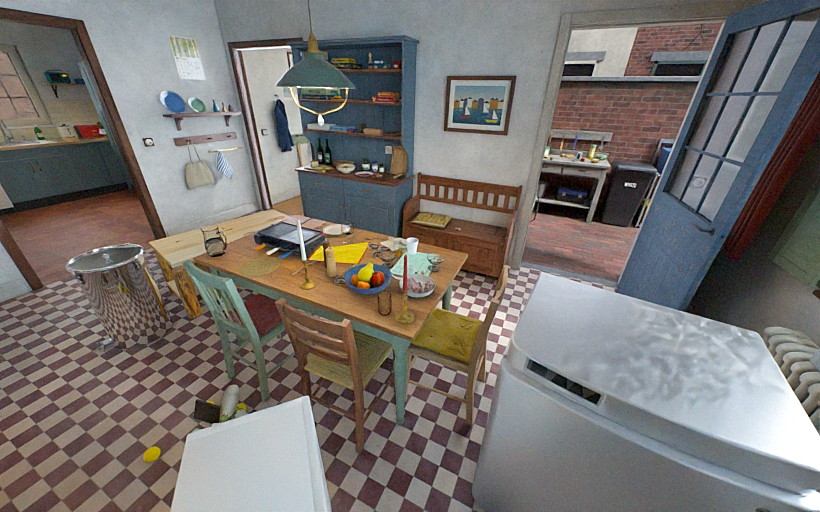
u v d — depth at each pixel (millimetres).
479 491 1314
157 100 3294
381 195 3134
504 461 1132
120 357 2100
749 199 1805
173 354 2134
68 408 1760
